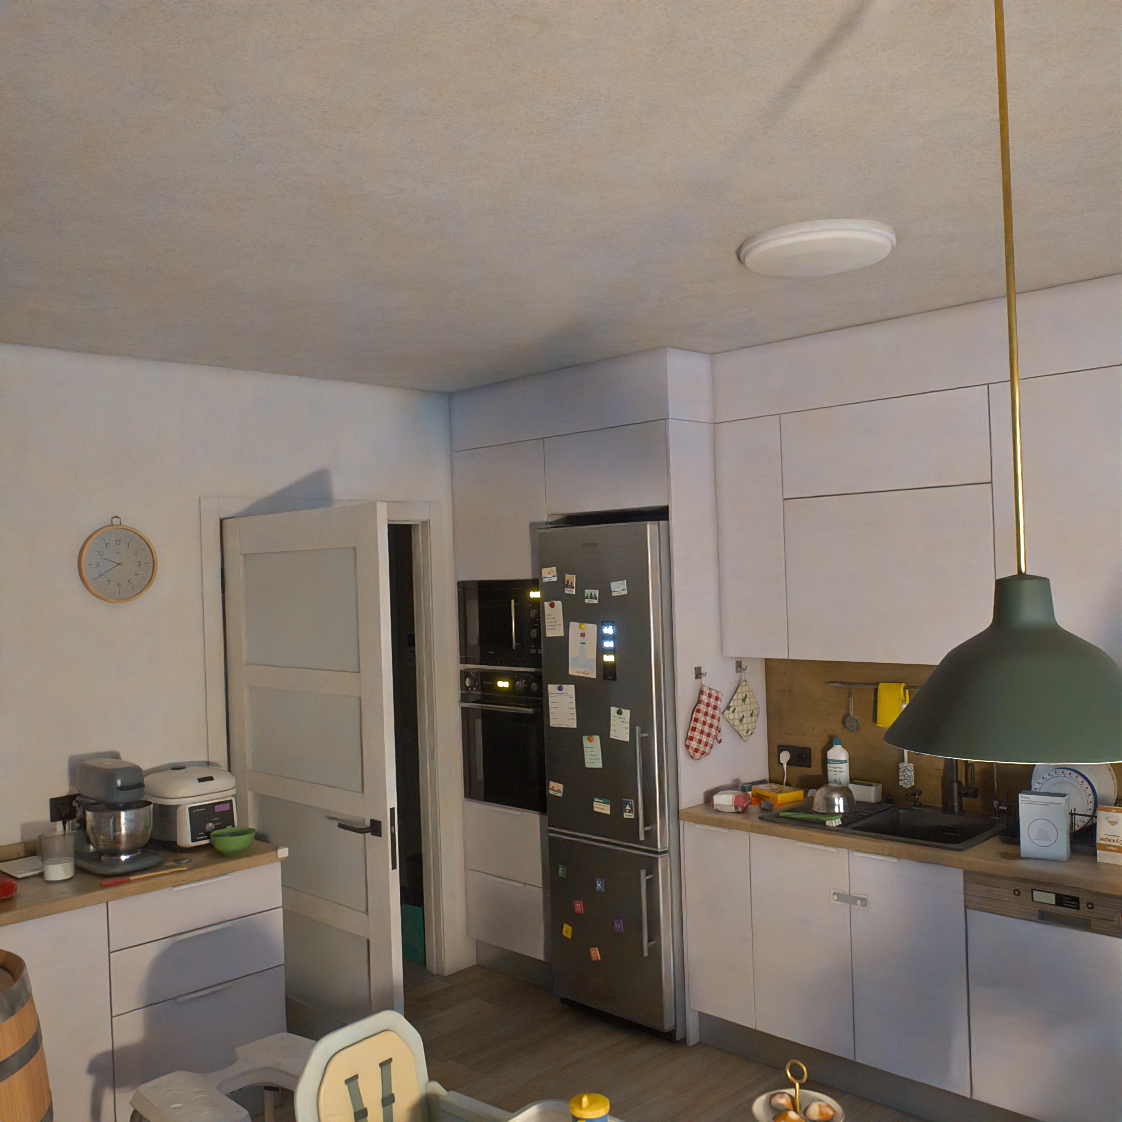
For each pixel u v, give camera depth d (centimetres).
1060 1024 317.8
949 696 125.3
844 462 395.2
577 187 239.8
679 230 273.1
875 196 252.1
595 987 434.0
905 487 378.8
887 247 279.6
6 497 370.9
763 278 322.1
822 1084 380.7
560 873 445.4
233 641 421.9
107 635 393.9
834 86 192.5
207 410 423.7
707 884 407.9
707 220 265.9
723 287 331.1
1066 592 341.3
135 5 157.2
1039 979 321.9
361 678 362.4
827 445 400.0
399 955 355.7
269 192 236.1
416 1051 231.1
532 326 375.5
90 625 389.7
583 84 188.6
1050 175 241.4
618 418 434.8
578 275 312.1
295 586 393.2
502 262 296.3
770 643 419.1
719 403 433.9
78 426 388.6
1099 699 118.7
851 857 365.3
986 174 239.6
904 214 266.0
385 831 354.8
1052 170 238.2
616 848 424.6
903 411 378.7
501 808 485.9
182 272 294.8
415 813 626.6
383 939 356.8
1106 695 119.3
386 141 210.5
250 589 415.6
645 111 200.7
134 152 211.2
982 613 360.4
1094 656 123.1
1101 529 333.6
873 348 386.4
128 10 158.5
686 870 414.8
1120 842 319.8
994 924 331.2
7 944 312.9
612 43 174.0
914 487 376.5
